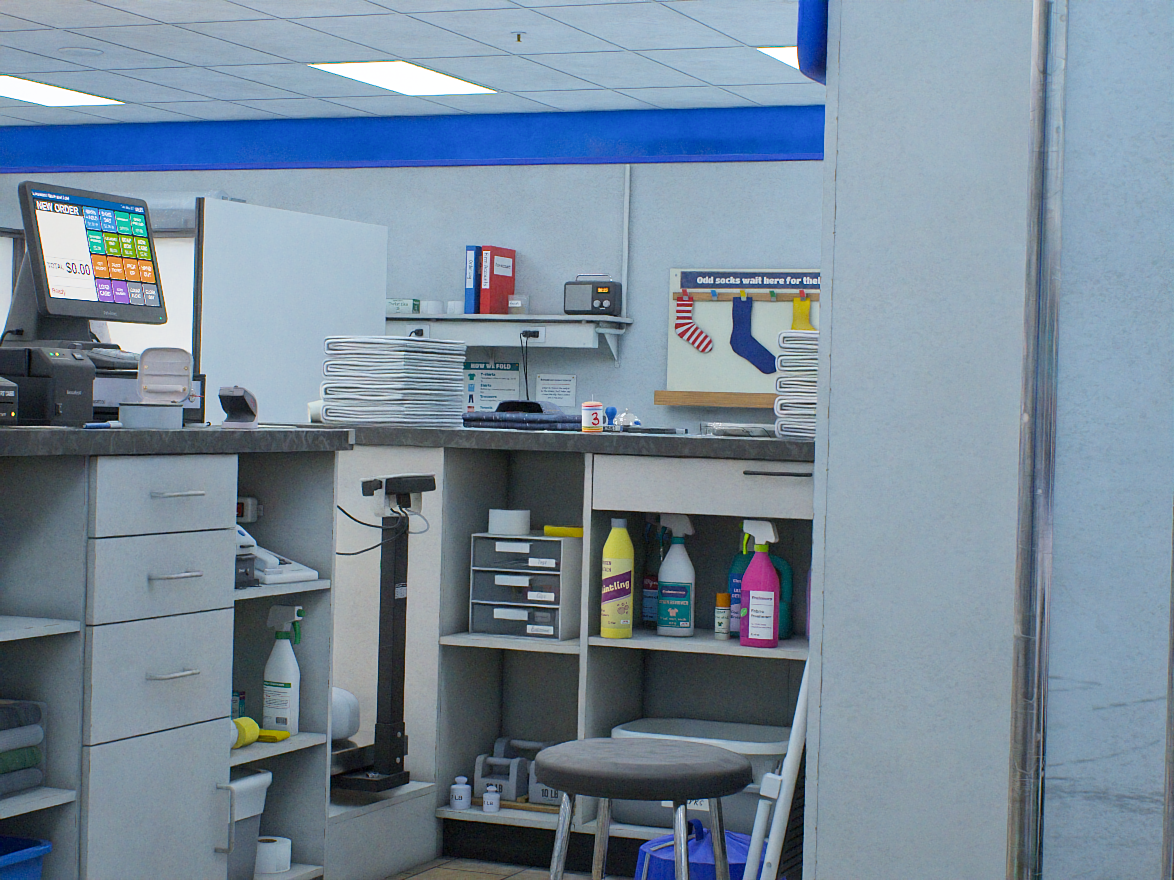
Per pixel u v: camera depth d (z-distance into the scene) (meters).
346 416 5.916
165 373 4.537
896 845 3.148
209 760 4.554
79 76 12.547
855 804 3.171
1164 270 3.025
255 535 5.103
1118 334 3.049
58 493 4.192
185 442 4.415
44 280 4.480
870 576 3.162
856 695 3.170
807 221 9.690
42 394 4.226
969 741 3.109
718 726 5.762
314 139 14.112
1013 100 3.084
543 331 9.874
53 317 4.665
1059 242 1.368
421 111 13.650
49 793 4.139
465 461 5.787
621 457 5.489
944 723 3.122
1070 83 3.073
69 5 10.239
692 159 9.879
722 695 5.797
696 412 9.886
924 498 3.132
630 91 12.526
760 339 9.751
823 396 3.187
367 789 5.310
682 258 9.910
